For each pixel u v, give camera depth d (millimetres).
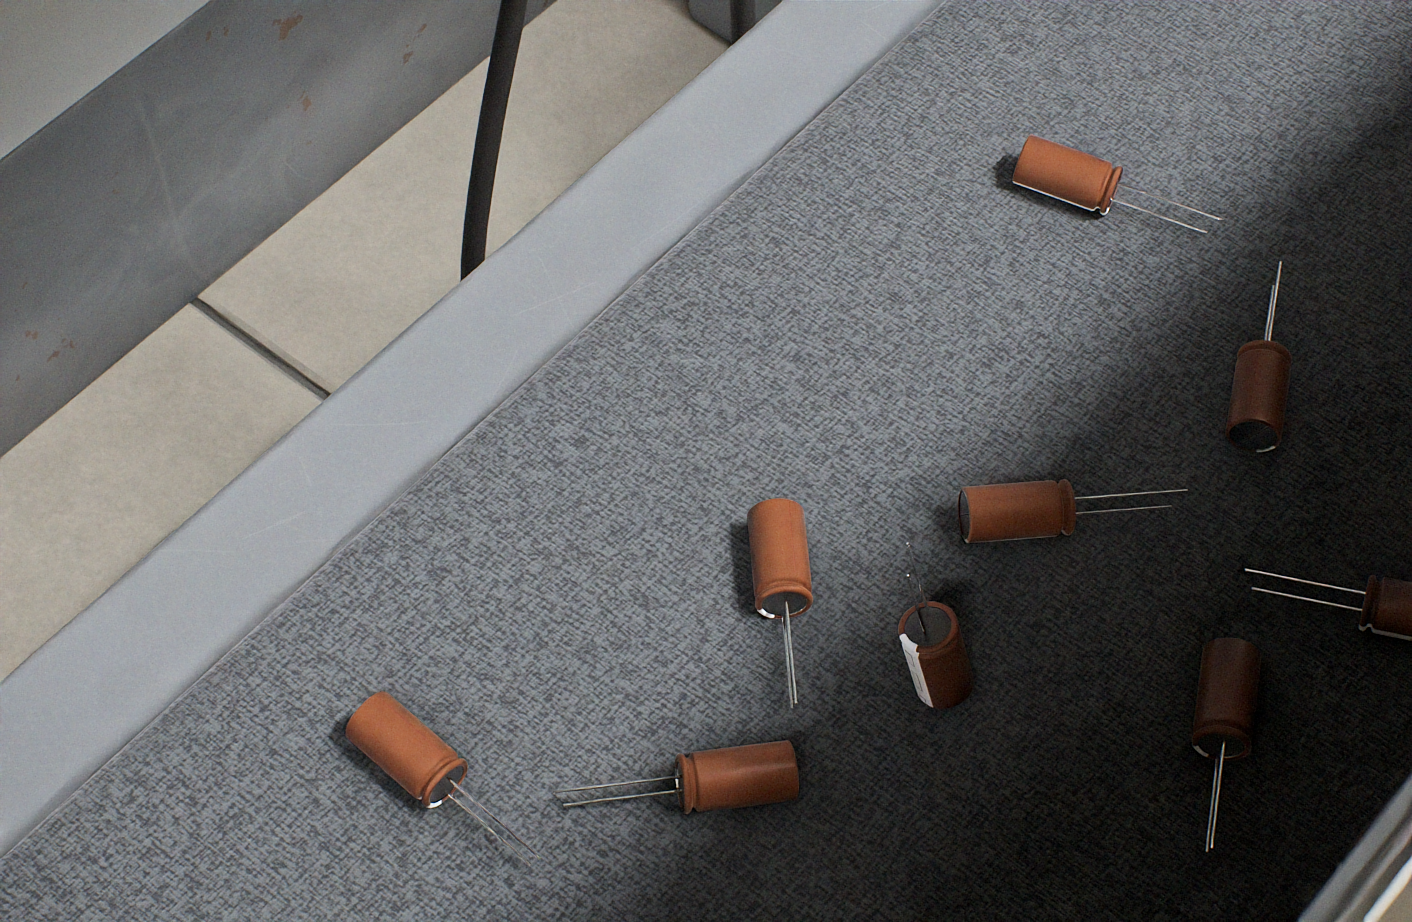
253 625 584
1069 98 613
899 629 514
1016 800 518
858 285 581
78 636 579
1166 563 549
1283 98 617
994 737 525
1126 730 527
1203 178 603
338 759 513
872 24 687
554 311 633
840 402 565
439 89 1136
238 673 522
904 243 588
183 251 1051
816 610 537
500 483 549
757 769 506
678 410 561
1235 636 540
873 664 532
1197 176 603
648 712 523
